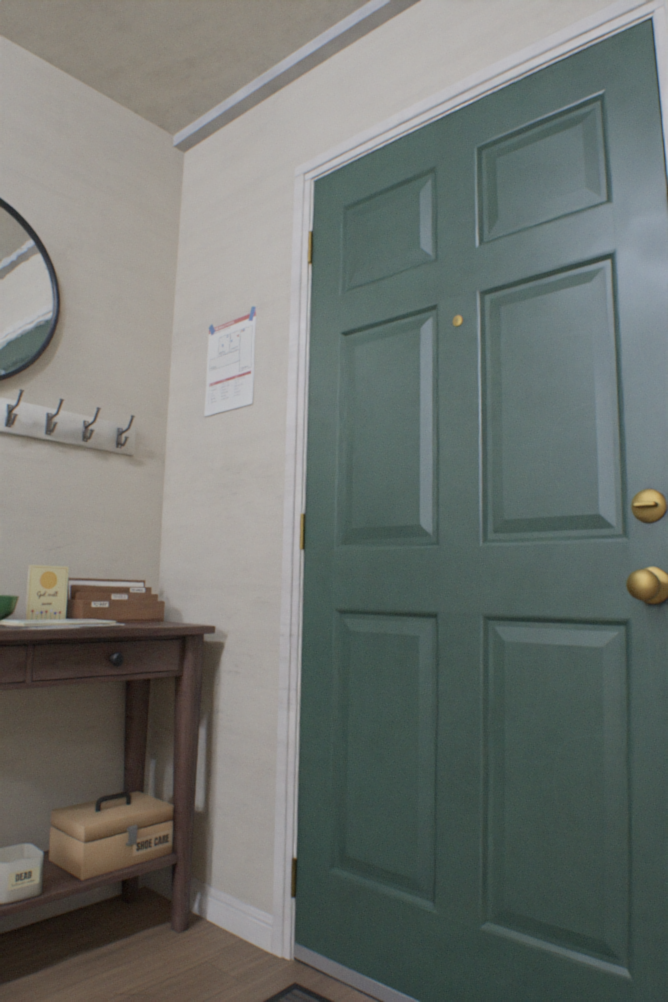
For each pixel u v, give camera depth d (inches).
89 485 77.87
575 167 53.42
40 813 70.57
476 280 58.37
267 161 79.34
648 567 46.32
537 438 53.18
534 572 51.98
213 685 75.09
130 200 84.56
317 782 63.78
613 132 51.43
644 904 43.91
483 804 52.60
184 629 69.62
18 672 57.93
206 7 69.23
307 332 71.47
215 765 73.44
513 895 50.09
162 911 72.36
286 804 65.56
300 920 63.22
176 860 68.50
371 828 59.30
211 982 59.01
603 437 49.80
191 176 89.77
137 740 76.24
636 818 44.98
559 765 49.06
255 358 76.58
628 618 46.96
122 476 81.23
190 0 68.33
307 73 76.43
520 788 50.80
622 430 48.75
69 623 61.60
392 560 60.98
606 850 46.14
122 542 80.60
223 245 83.11
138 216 85.34
